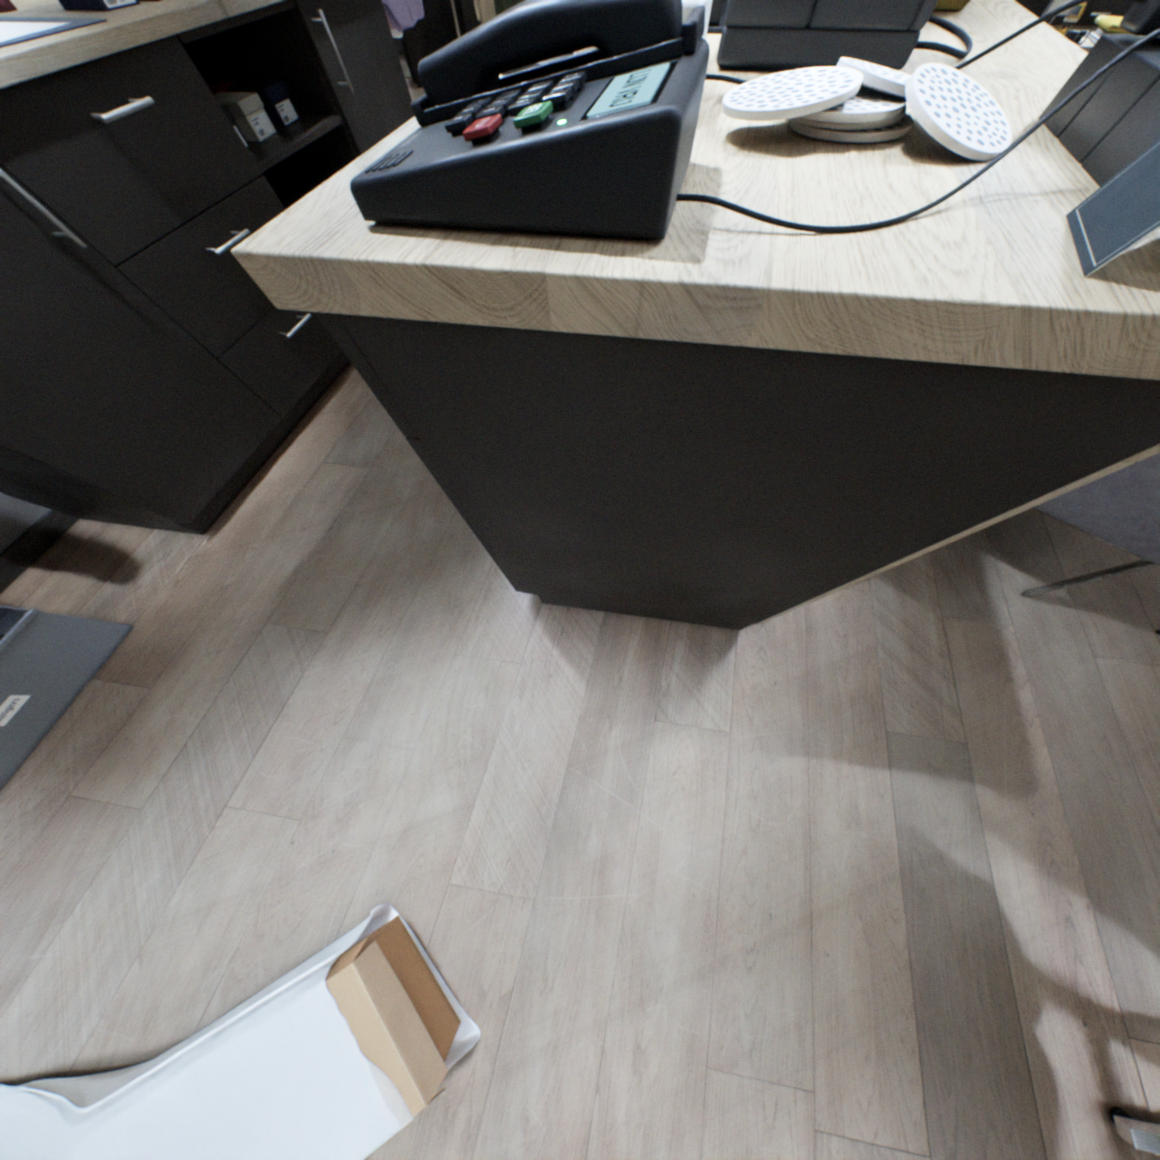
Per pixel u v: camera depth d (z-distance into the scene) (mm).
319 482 1345
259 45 1191
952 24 489
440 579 1162
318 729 967
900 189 271
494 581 1157
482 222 236
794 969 753
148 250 924
